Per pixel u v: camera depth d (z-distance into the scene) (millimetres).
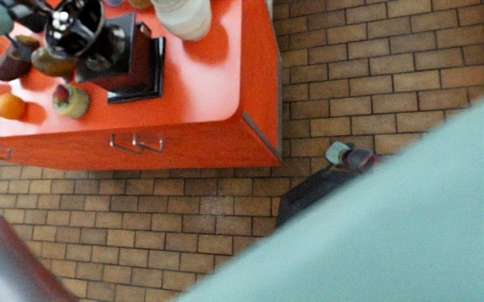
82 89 652
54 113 680
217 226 1413
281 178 1363
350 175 1082
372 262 104
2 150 1026
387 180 114
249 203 1387
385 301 101
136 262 1508
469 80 1205
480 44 1218
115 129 627
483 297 93
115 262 1546
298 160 1355
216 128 674
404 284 100
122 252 1544
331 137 1330
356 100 1328
